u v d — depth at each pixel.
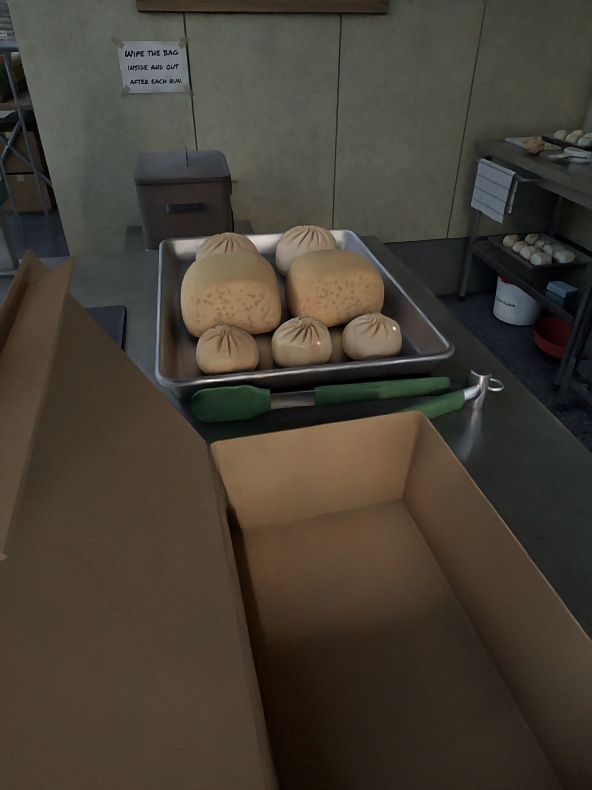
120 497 0.187
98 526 0.165
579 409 1.979
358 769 0.239
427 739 0.249
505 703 0.262
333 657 0.281
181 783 0.137
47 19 1.827
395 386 0.449
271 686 0.268
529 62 2.230
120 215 2.231
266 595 0.310
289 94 2.110
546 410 0.460
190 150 2.148
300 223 2.410
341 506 0.361
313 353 0.488
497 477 0.393
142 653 0.151
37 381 0.138
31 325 0.172
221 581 0.226
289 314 0.599
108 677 0.133
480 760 0.242
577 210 2.524
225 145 2.165
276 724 0.254
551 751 0.238
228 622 0.211
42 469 0.154
